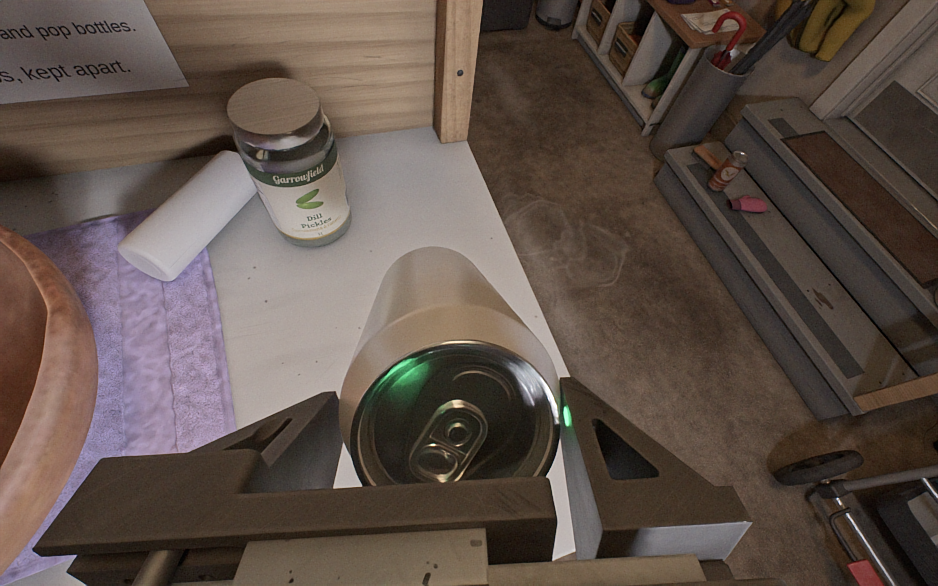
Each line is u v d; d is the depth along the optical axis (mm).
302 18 406
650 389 1365
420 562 65
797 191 1512
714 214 1546
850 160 1474
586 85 2162
